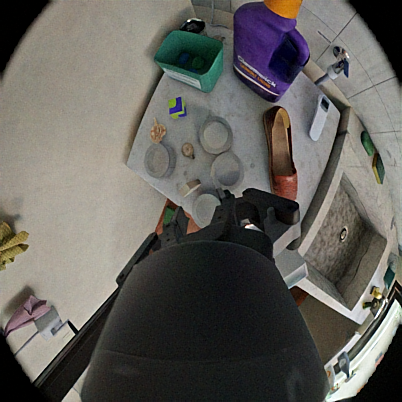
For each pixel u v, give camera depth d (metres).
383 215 0.209
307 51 0.115
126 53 0.236
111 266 0.735
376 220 0.273
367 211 0.332
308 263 0.557
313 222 0.322
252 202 0.104
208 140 0.374
